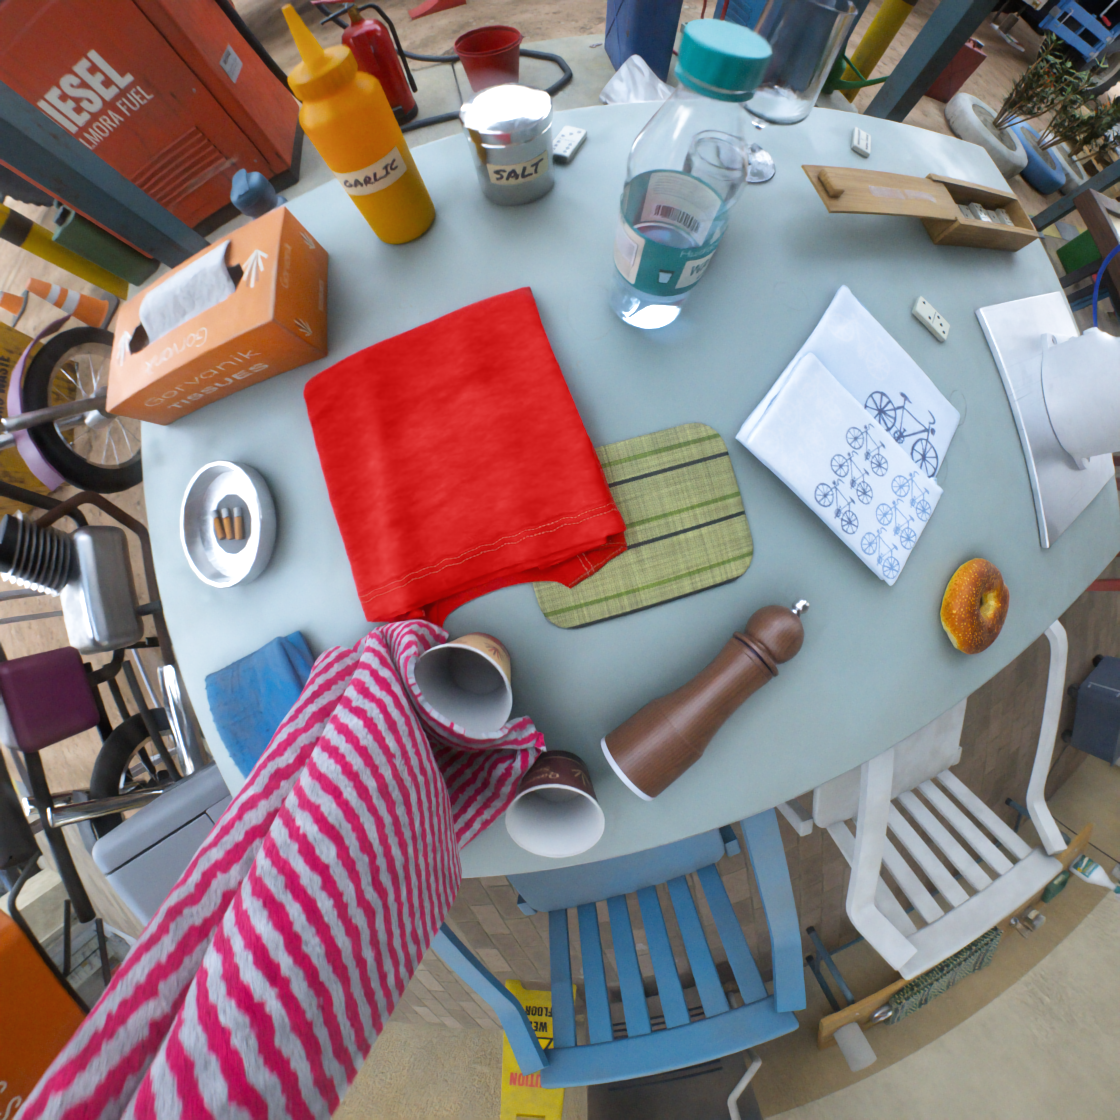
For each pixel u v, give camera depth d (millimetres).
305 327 258
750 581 283
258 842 102
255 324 217
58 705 397
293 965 55
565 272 295
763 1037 221
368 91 155
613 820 273
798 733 276
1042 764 357
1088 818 681
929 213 256
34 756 309
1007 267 301
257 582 282
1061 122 721
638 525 283
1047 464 277
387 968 85
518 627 281
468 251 296
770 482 286
